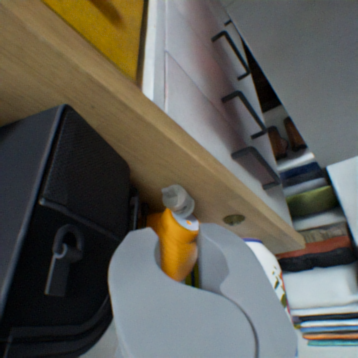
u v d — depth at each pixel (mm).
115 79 182
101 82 169
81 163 174
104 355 562
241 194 322
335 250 971
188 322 95
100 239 183
